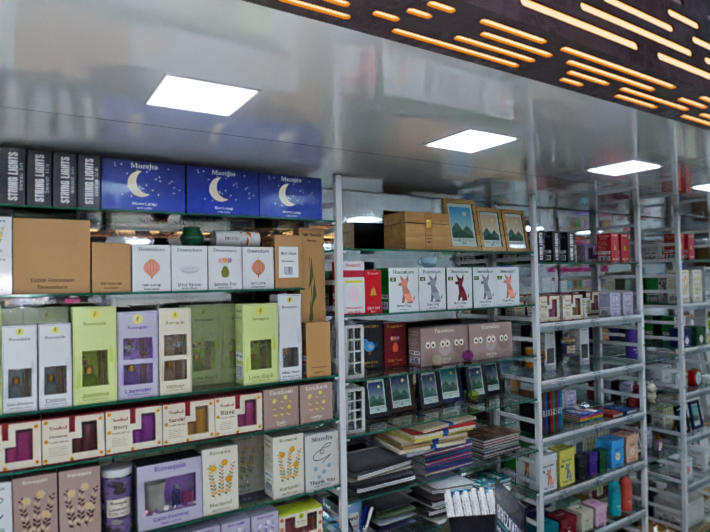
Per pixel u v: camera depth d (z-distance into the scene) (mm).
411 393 2454
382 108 1281
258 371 1863
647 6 1054
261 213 1892
